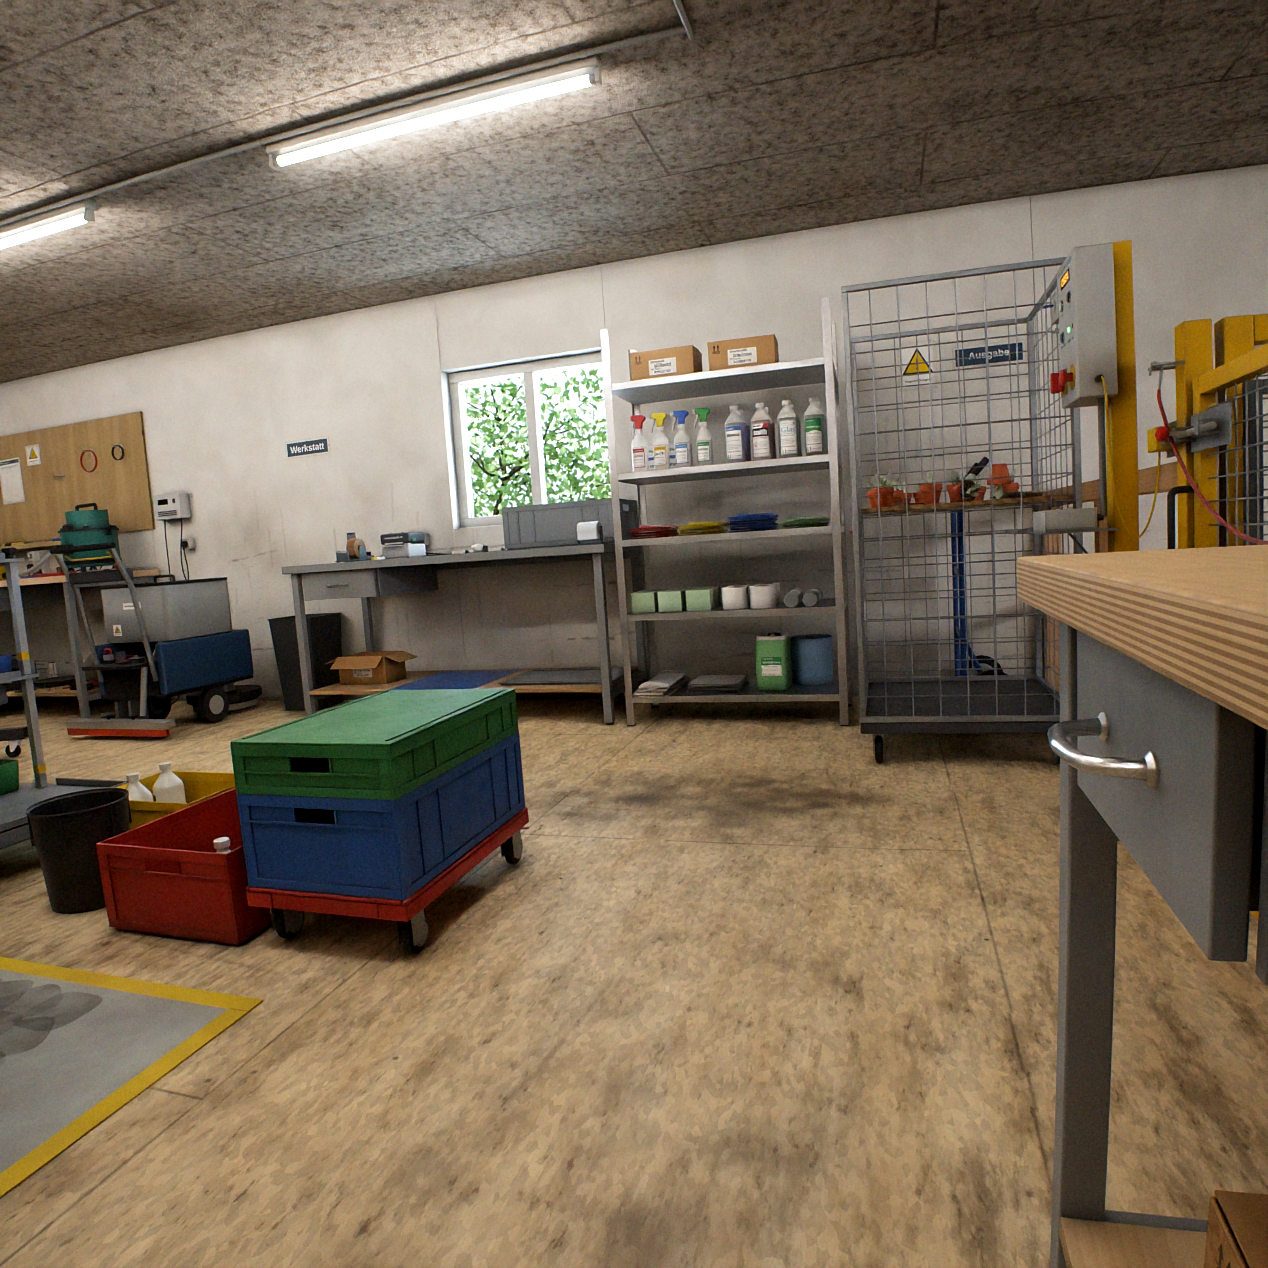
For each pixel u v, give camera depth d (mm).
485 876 2147
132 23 2087
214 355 5118
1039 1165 1030
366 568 4146
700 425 3650
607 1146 1132
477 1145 1149
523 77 2480
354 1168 1113
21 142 2608
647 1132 1155
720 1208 1007
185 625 4433
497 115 2746
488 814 2028
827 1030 1370
